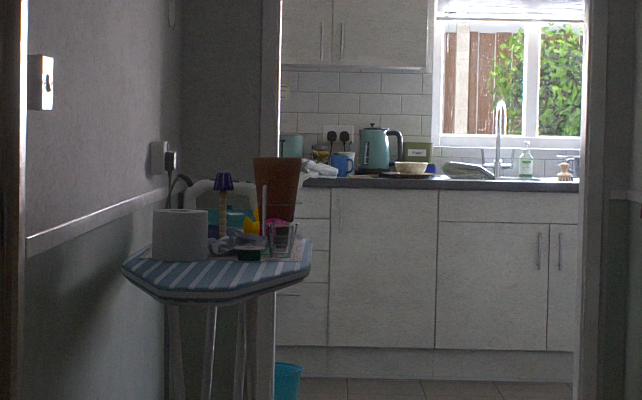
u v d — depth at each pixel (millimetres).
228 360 4788
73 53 2726
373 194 6782
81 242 2857
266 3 4716
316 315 6810
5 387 2200
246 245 3164
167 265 2939
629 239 4726
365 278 6800
